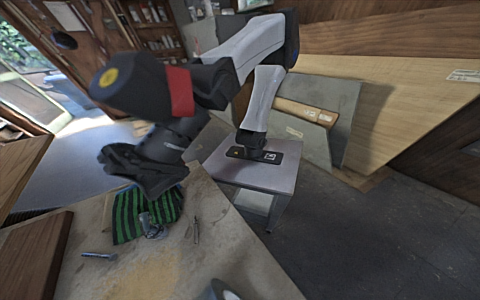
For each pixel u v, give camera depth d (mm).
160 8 1906
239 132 408
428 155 1084
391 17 720
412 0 786
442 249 846
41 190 1423
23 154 505
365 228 961
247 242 257
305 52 1129
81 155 1854
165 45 2166
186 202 330
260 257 239
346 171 1334
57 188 1429
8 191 371
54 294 219
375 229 952
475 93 645
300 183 1283
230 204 318
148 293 213
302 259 852
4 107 1877
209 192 347
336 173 1324
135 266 240
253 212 879
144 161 164
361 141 1142
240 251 247
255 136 389
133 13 1803
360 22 812
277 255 876
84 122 2704
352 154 1260
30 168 449
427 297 702
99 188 1393
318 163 1382
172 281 222
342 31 893
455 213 998
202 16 1368
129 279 227
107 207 317
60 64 1880
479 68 608
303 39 1091
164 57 2335
